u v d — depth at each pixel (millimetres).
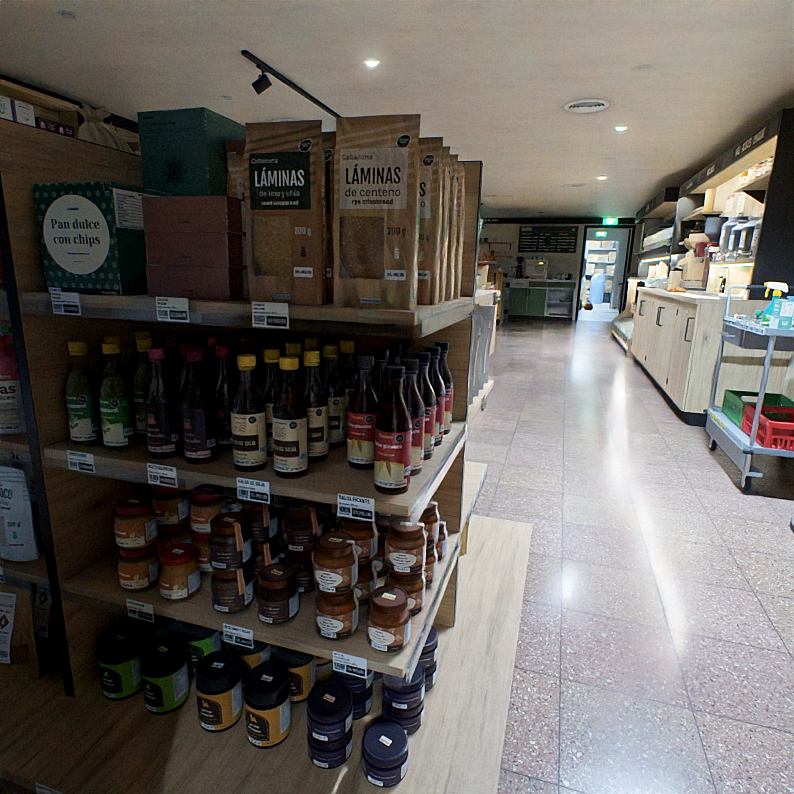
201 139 1123
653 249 7157
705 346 3635
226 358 1004
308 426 958
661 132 4551
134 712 1117
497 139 4940
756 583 1843
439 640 1358
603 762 1152
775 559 2004
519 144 5111
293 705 1145
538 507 2395
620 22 2587
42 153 965
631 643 1527
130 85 3698
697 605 1711
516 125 4452
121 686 1136
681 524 2267
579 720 1259
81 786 957
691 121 4206
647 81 3364
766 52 2886
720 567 1939
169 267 886
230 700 1067
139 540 1040
